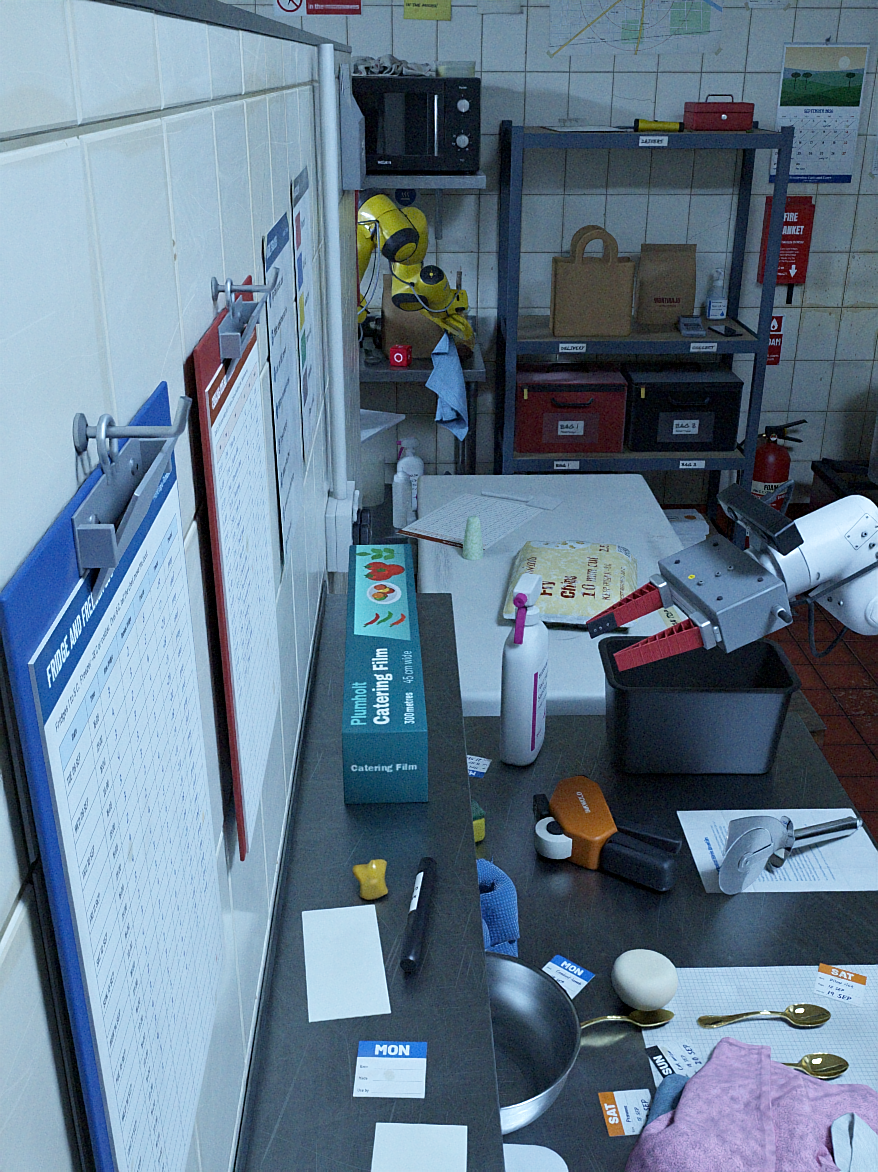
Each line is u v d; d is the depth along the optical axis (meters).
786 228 4.203
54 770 0.336
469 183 3.732
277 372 1.007
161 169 0.545
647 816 1.543
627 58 4.001
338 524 1.613
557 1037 1.140
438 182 3.728
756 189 4.189
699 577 1.242
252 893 0.837
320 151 1.591
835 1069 1.150
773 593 1.185
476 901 1.000
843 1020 1.214
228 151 0.753
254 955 0.844
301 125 1.294
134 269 0.488
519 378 4.109
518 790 1.597
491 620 2.108
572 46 3.978
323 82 1.442
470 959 0.935
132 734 0.429
